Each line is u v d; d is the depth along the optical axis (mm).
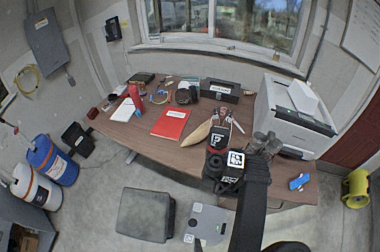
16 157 478
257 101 663
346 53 319
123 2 625
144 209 672
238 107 749
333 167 942
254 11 17358
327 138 342
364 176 535
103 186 1104
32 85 601
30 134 674
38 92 698
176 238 826
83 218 824
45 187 696
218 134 302
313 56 484
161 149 568
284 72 663
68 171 991
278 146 353
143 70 1121
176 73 1024
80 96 1290
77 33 885
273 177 455
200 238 719
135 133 632
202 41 828
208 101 788
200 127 583
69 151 1265
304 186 402
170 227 827
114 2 628
